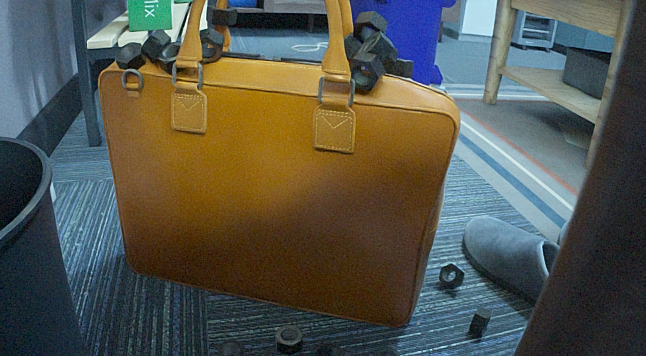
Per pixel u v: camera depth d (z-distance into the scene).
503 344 0.519
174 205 0.513
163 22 0.927
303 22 2.567
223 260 0.537
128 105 0.465
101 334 0.484
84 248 0.623
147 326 0.506
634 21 0.061
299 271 0.522
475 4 2.467
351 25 0.448
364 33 0.440
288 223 0.492
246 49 1.897
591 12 0.949
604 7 0.906
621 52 0.070
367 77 0.416
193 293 0.566
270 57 1.778
